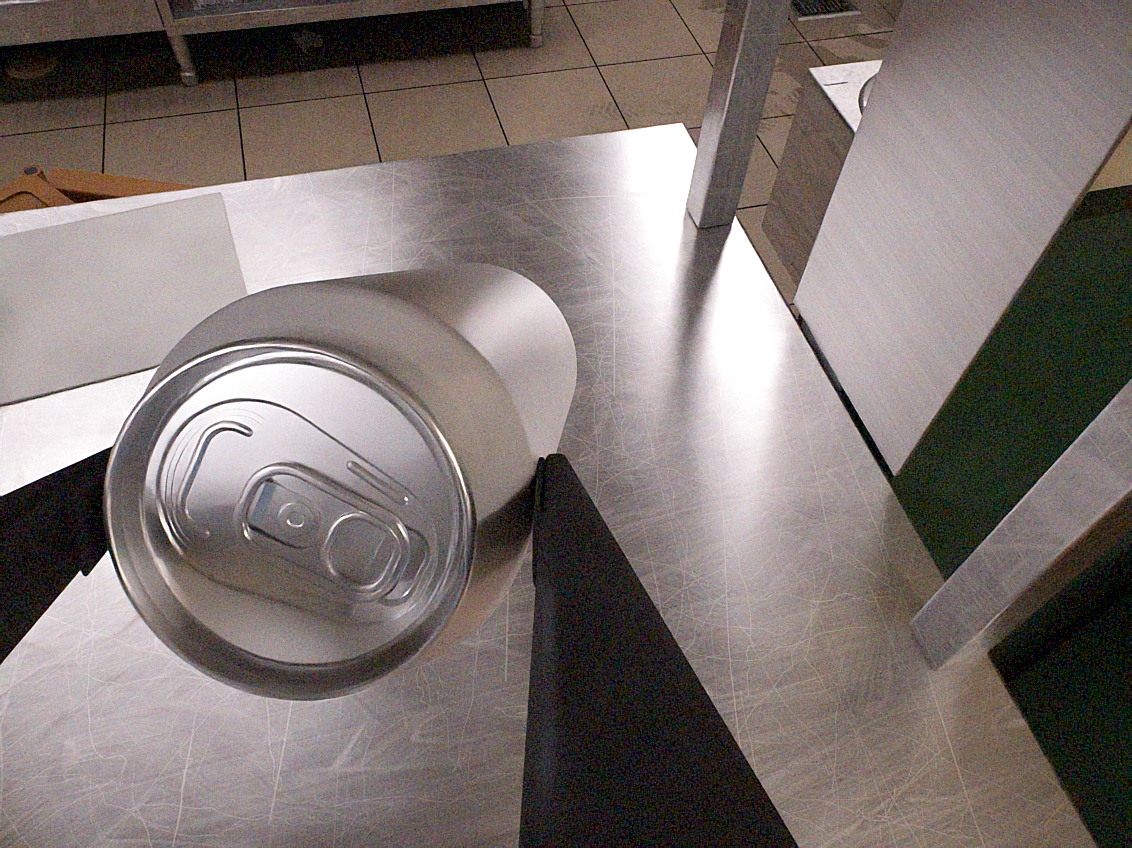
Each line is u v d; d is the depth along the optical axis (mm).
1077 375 430
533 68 2312
